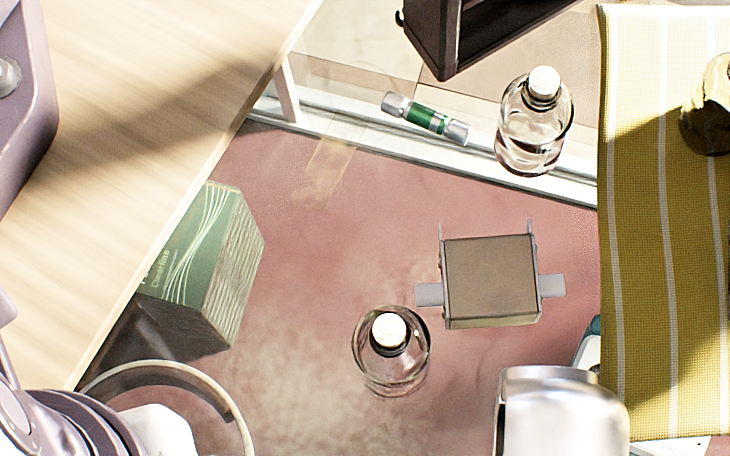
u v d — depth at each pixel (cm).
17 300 64.7
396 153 117.9
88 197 66.2
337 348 113.4
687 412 62.6
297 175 118.4
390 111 67.4
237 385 112.8
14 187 65.5
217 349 113.8
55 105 66.9
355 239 116.3
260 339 113.9
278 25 68.6
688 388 63.0
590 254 114.9
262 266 116.0
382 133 118.8
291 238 116.6
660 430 62.4
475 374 112.1
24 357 63.8
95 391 86.5
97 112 67.6
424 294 63.7
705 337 63.7
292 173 118.5
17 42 64.1
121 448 35.3
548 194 116.5
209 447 111.2
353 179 118.0
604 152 66.9
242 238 105.8
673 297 64.4
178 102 67.6
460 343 113.0
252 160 119.0
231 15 69.0
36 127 64.4
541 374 56.7
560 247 115.2
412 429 110.9
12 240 65.7
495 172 117.2
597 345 86.0
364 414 111.5
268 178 118.4
